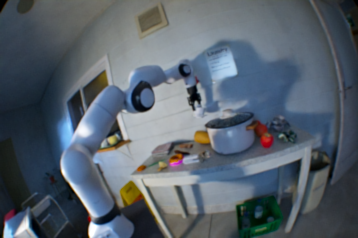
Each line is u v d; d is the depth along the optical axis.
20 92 1.124
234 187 1.103
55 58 1.316
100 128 0.362
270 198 0.905
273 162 0.540
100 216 0.312
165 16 0.916
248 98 0.910
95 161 1.621
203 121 1.052
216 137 0.673
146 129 1.220
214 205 1.200
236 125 0.604
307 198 0.588
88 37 1.202
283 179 0.866
